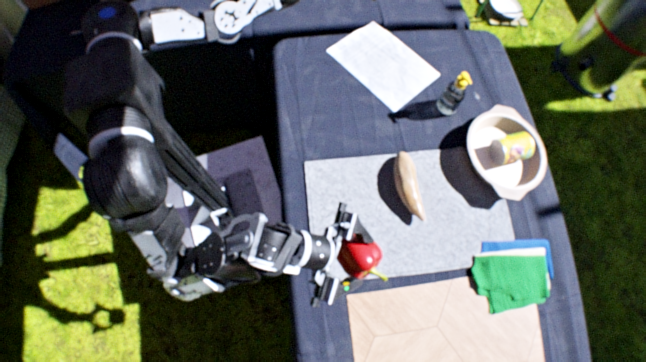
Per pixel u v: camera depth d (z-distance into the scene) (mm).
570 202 1650
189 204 1167
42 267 1538
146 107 486
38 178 1722
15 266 1529
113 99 446
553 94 1879
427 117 980
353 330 788
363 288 824
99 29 502
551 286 810
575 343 755
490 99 1002
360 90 1011
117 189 422
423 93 1008
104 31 502
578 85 1855
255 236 456
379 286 825
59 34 1132
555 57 1961
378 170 921
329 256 518
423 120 977
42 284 1520
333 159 937
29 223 1621
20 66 1088
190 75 1267
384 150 945
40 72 1081
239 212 1157
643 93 1908
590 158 1713
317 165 926
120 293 1509
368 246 599
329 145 951
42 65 1082
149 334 1448
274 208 1171
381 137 959
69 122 1469
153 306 1501
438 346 770
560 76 1916
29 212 1636
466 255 842
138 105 473
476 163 860
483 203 886
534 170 882
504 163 867
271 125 1656
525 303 782
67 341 1421
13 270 1538
